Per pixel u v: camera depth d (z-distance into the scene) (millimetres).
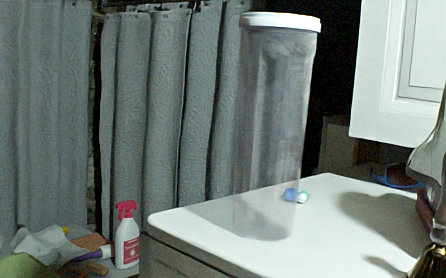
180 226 649
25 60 2085
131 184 2260
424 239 654
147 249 675
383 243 632
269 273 523
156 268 664
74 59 2294
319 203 801
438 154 612
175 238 625
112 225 2461
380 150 1388
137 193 2244
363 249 607
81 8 2246
